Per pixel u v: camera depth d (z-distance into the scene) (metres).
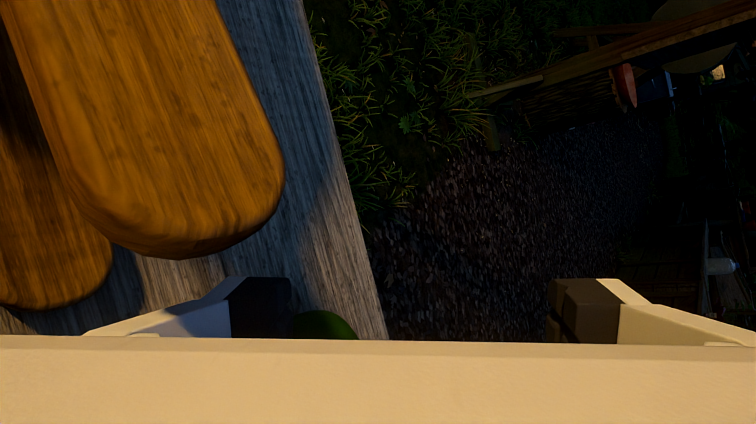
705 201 5.422
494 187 1.930
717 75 4.119
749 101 3.727
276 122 0.226
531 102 2.335
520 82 1.701
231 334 0.089
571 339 0.089
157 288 0.168
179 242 0.064
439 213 1.540
